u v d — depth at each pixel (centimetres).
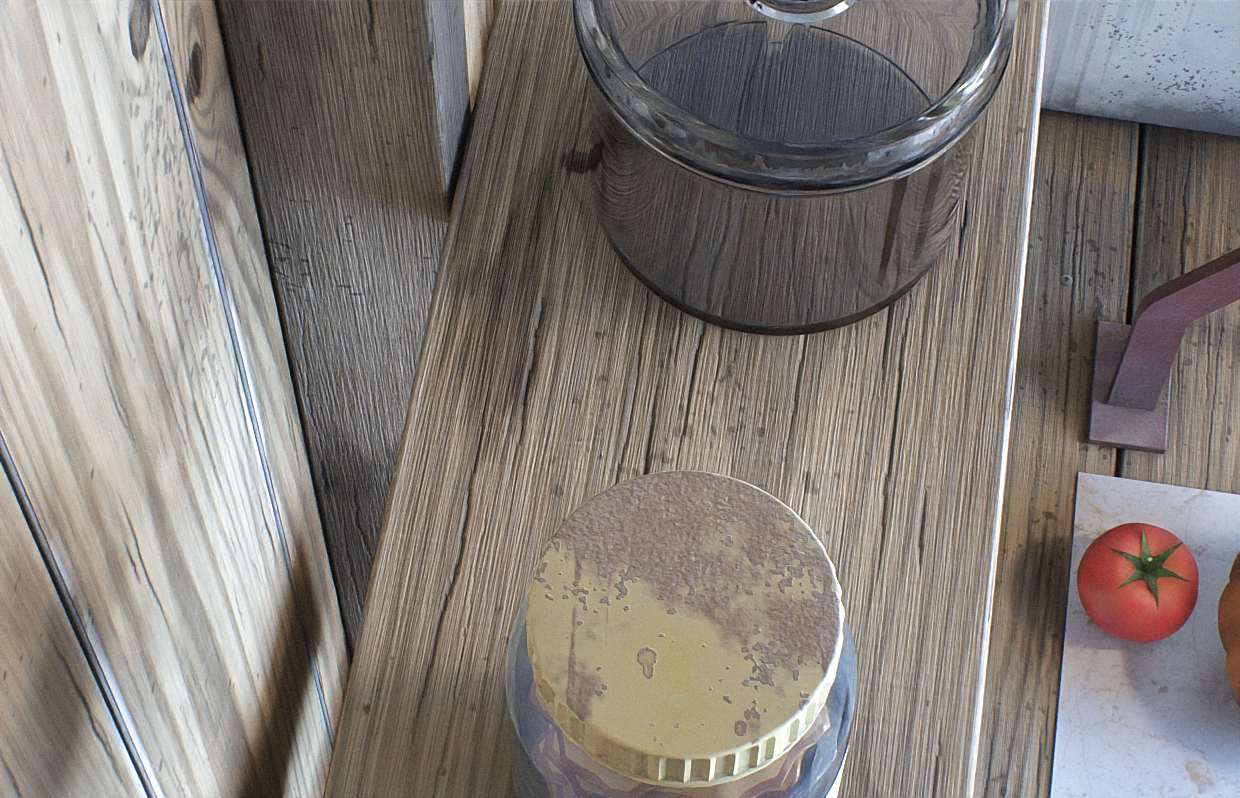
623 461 75.5
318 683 107.6
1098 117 143.9
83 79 61.5
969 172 80.2
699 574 60.1
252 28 73.9
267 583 93.3
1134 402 134.1
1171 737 126.6
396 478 75.2
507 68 81.9
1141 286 138.7
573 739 60.0
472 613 73.2
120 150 65.7
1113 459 134.0
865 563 74.0
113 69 64.0
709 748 58.1
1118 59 137.3
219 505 83.4
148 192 69.1
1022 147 80.6
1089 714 127.2
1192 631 129.3
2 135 56.0
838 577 73.8
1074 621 129.5
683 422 76.1
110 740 73.2
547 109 81.2
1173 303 125.3
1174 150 142.8
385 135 77.7
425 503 74.8
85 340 65.0
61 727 67.7
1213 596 130.2
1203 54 135.7
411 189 80.1
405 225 82.0
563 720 59.6
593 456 75.5
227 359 81.6
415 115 76.5
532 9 83.0
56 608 65.7
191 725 83.7
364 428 94.7
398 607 73.3
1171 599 125.5
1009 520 132.3
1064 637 129.3
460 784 70.8
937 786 70.9
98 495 68.3
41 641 64.7
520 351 77.1
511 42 82.4
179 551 78.6
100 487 68.4
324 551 104.3
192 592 81.2
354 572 106.2
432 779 70.9
